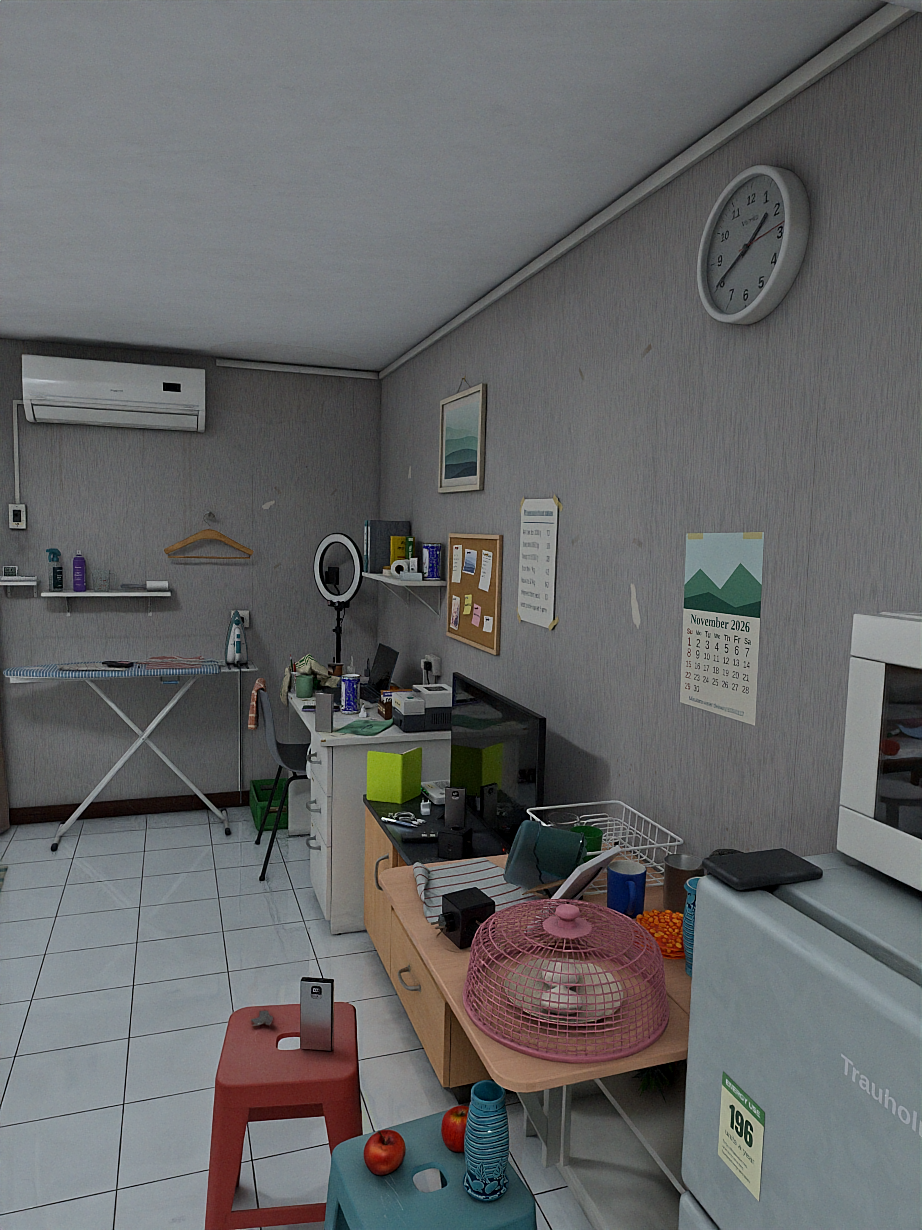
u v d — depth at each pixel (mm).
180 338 3864
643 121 1731
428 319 3403
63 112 1754
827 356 1464
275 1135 2092
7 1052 2392
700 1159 832
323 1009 1701
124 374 3959
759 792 1645
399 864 2676
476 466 3116
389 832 2678
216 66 1563
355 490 4573
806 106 1507
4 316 3528
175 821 4281
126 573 4236
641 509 2048
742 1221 771
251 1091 1603
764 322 1618
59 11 1407
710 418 1783
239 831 4164
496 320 2943
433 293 3028
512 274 2782
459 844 2443
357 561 4221
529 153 1890
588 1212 1854
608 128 1765
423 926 1664
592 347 2277
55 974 2810
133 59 1547
